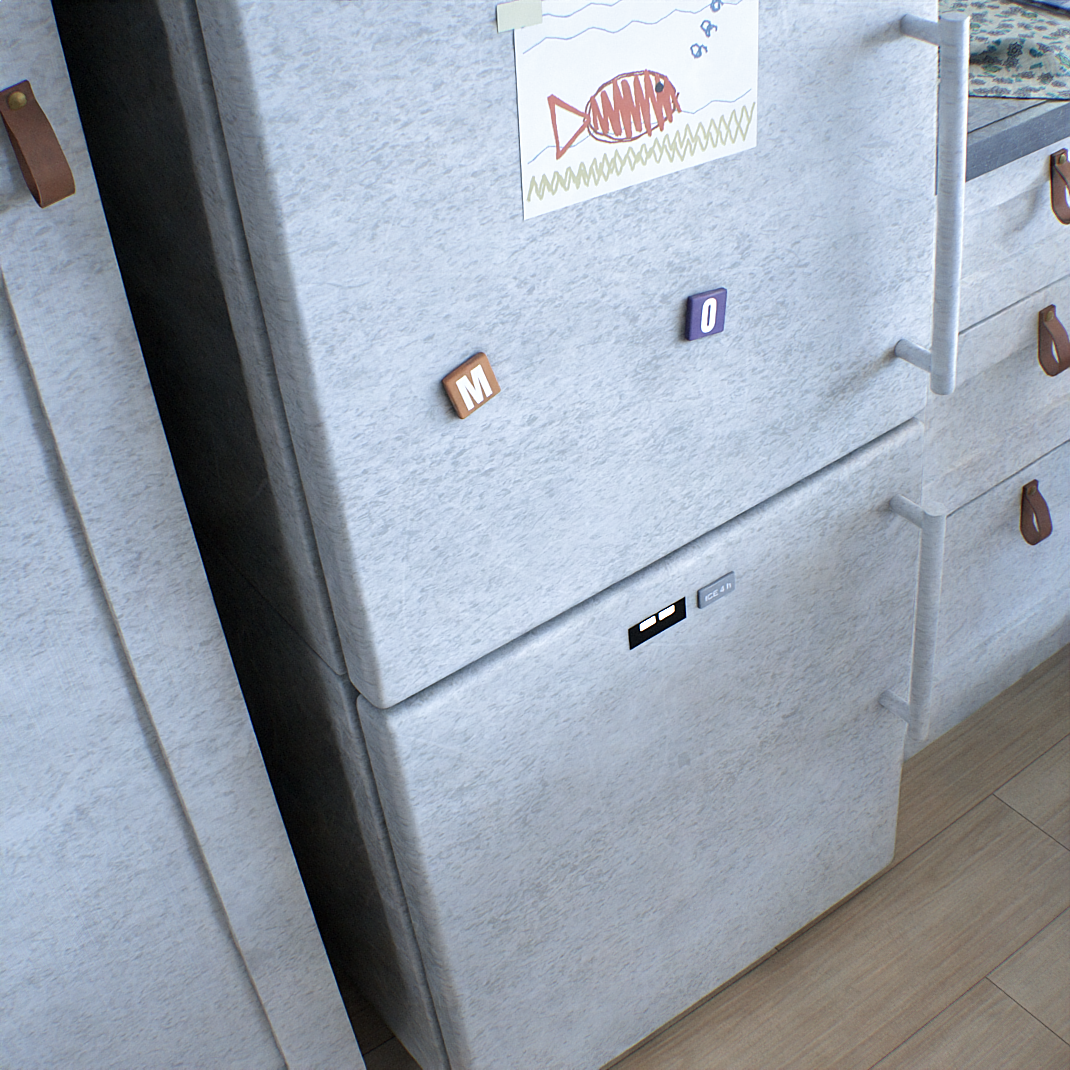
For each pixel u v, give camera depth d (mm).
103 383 992
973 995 1689
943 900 1802
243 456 1163
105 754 1147
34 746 1103
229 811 1240
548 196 1026
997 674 2032
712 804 1496
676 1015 1663
